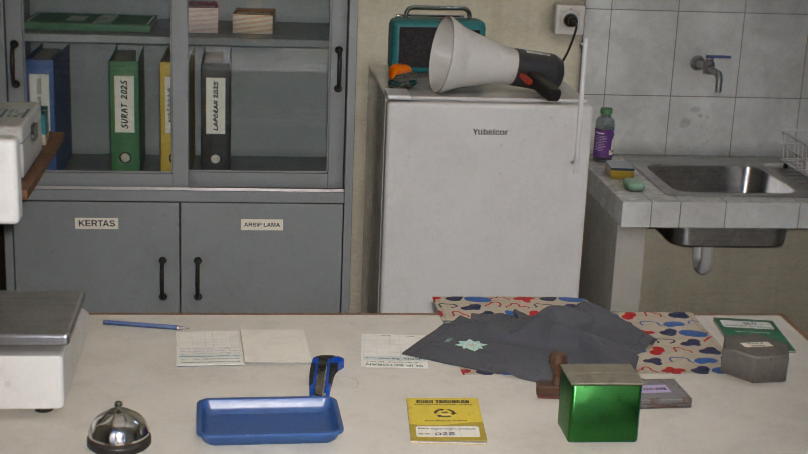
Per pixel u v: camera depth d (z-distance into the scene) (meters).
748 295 4.235
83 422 1.878
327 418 1.910
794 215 3.569
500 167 3.408
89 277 3.559
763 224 3.567
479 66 3.410
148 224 3.536
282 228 3.577
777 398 2.058
